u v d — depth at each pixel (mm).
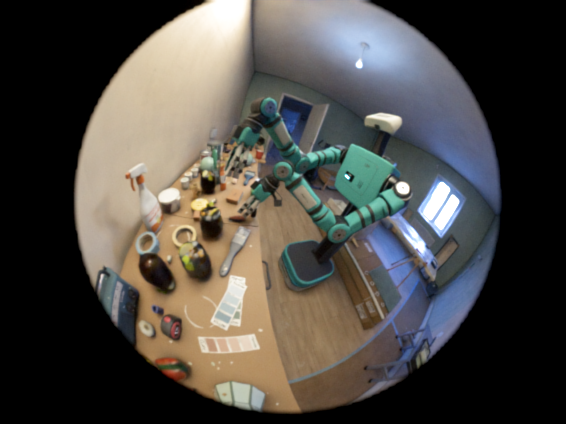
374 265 1137
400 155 2532
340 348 463
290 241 1471
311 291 988
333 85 1691
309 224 1851
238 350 128
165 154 413
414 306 717
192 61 217
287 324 667
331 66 1040
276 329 610
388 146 2922
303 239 1561
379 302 711
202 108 646
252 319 224
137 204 248
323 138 3227
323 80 1629
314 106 2499
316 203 412
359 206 532
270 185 399
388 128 351
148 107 161
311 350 464
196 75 340
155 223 278
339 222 426
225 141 1520
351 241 1402
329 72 1244
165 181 467
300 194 403
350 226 421
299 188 395
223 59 474
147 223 238
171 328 74
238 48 529
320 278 884
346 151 612
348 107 2607
